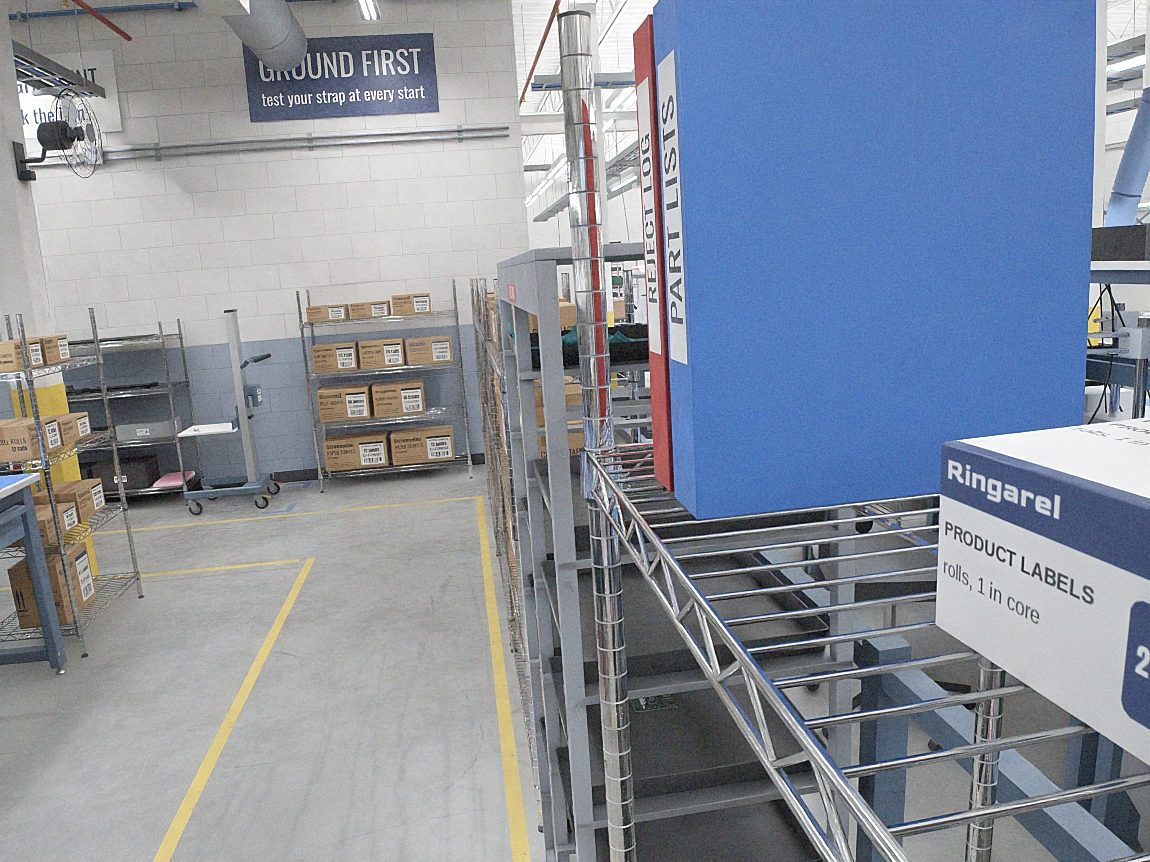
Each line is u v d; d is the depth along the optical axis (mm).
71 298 6355
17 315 3368
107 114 6134
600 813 1108
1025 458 270
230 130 6302
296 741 2903
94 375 6490
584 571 1479
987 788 784
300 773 2704
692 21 418
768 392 462
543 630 1500
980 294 470
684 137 429
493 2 6408
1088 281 478
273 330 6634
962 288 467
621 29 10009
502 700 3114
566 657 1040
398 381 6858
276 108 6311
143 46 6093
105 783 2683
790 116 434
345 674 3398
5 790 2654
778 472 472
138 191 6284
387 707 3111
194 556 5060
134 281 6404
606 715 711
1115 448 275
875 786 1164
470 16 6403
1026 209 464
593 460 638
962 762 941
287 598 4278
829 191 445
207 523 5778
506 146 6632
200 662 3576
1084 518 235
